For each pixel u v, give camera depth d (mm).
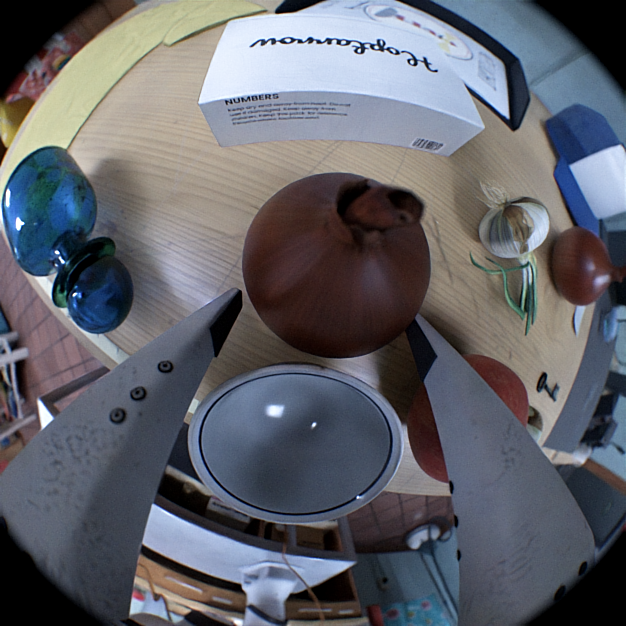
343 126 114
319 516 86
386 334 76
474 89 128
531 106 138
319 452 122
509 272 151
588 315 175
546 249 154
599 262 86
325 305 67
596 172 87
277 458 118
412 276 69
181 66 108
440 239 143
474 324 152
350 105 93
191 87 114
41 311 847
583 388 217
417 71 81
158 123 116
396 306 70
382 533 1220
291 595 616
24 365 841
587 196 125
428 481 165
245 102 84
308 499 96
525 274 124
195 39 101
